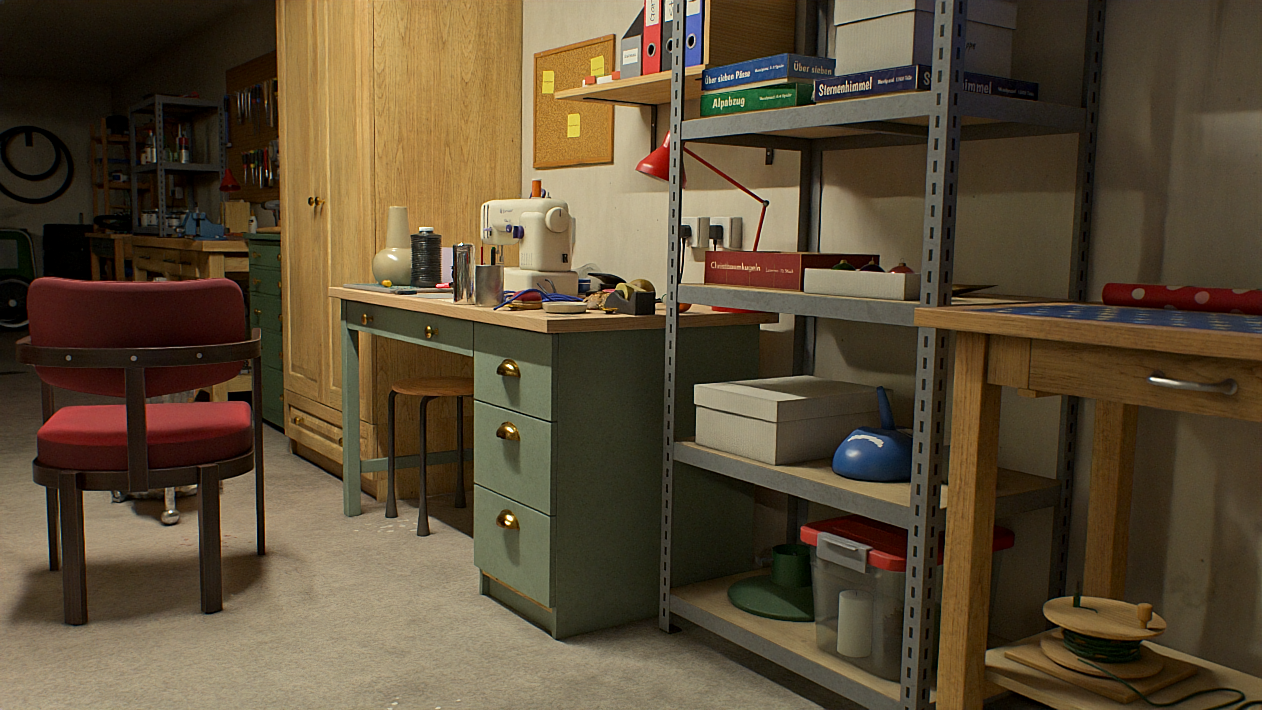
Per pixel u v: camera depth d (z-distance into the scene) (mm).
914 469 1918
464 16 3728
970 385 1712
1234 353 1332
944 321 1692
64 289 2456
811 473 2196
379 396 3699
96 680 2241
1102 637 1714
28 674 2264
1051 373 1604
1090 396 1554
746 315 2703
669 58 2691
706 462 2408
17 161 9963
